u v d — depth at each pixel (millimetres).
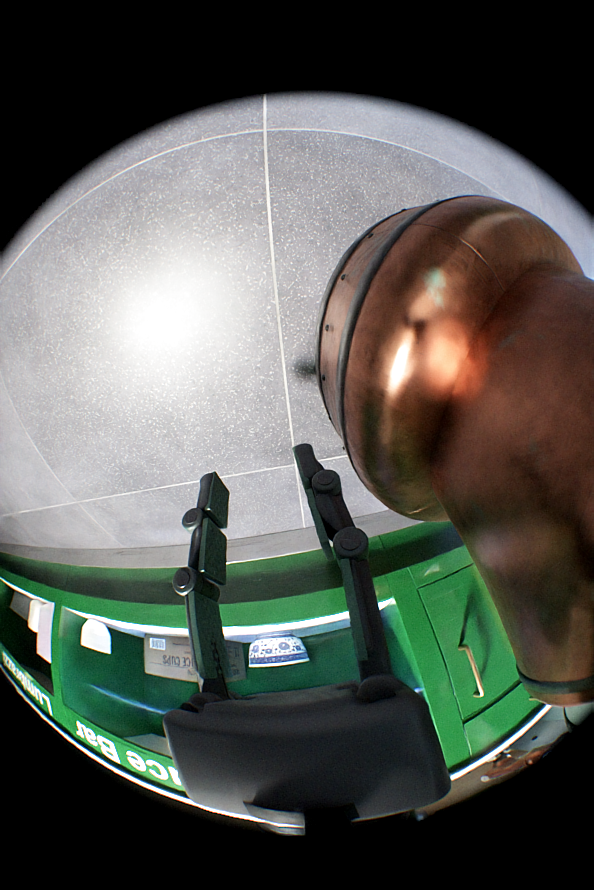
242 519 546
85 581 445
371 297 138
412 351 136
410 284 113
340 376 196
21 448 237
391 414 172
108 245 116
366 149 79
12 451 225
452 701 232
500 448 115
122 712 271
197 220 144
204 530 117
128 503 434
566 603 54
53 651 196
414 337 130
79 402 253
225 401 335
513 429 104
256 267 213
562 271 52
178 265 182
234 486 464
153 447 357
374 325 143
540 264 70
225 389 322
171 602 455
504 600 117
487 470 129
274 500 518
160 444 357
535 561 86
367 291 141
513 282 89
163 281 190
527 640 78
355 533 98
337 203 159
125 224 105
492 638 316
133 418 309
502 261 79
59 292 119
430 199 141
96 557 517
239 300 239
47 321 136
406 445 191
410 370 145
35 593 314
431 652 335
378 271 128
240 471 439
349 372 182
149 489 420
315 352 278
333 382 229
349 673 641
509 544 111
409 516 301
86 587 431
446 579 456
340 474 501
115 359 237
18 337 109
